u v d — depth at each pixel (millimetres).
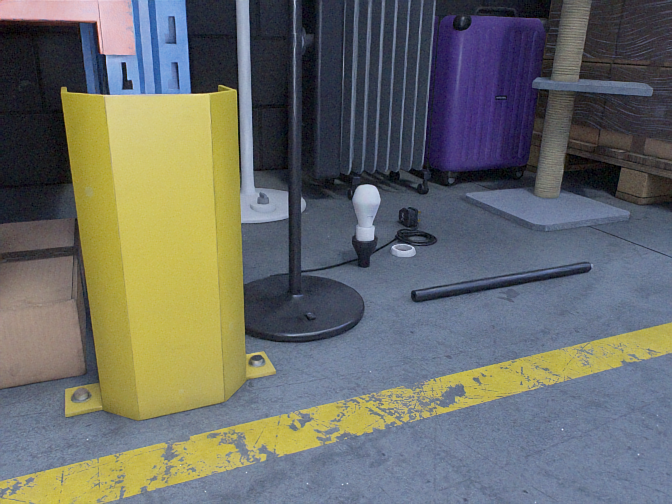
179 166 653
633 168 1778
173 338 719
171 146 643
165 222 668
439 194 1841
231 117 689
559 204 1693
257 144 2067
